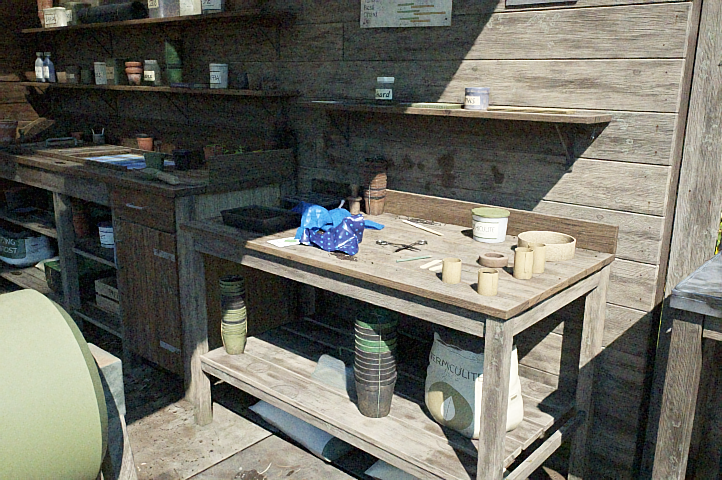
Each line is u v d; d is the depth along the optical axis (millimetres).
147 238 2629
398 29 2390
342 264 1830
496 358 1535
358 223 2016
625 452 2094
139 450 2320
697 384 1453
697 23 1821
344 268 1804
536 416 1999
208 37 3129
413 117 2414
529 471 1799
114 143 3831
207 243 2255
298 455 2303
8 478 773
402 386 2184
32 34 4051
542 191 2126
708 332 1383
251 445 2370
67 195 3172
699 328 1389
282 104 2869
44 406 801
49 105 4381
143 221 2627
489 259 1814
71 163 3079
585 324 2030
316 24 2655
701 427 2012
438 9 2256
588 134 1991
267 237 2125
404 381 2221
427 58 2329
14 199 4070
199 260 2339
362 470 2219
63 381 824
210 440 2391
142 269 2700
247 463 2251
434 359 1931
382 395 1951
